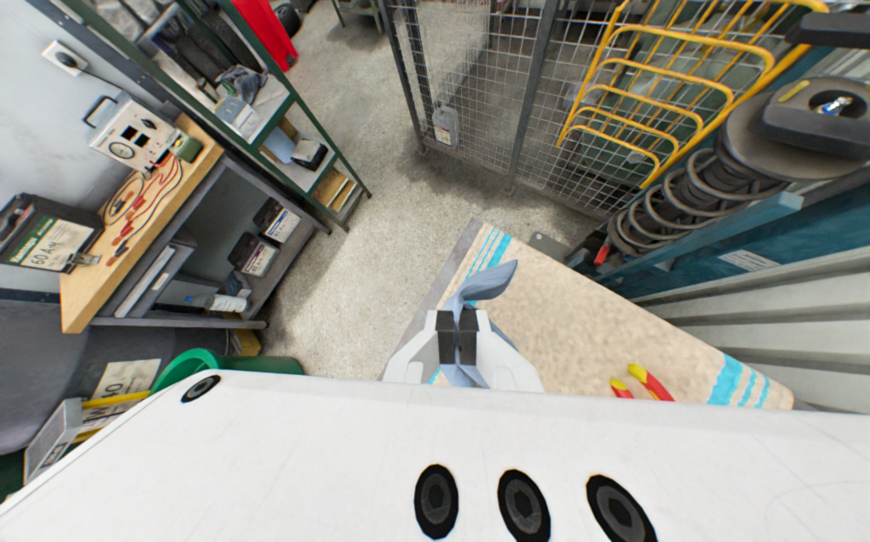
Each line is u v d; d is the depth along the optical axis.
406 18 1.046
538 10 1.790
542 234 1.215
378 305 1.386
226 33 2.154
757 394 0.233
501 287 0.159
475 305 0.348
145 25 1.917
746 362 0.470
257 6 2.316
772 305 0.465
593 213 1.062
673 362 0.261
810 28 0.262
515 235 1.270
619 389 0.255
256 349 1.479
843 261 0.400
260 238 1.540
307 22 3.051
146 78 0.989
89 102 0.904
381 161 1.778
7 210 0.813
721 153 0.329
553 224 1.226
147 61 0.628
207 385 0.056
